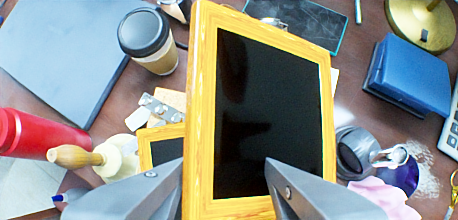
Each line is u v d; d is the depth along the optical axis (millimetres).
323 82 191
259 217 138
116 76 400
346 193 84
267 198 145
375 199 308
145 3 416
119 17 415
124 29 307
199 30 135
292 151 163
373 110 361
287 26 359
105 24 415
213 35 140
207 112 130
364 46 385
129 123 370
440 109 279
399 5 378
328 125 185
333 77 367
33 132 260
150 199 89
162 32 303
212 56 138
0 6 483
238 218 130
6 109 241
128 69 412
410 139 345
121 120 393
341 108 366
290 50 175
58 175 1164
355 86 372
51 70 406
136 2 419
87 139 377
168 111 281
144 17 309
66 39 417
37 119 278
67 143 324
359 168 303
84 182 674
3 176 1192
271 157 152
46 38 424
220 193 130
